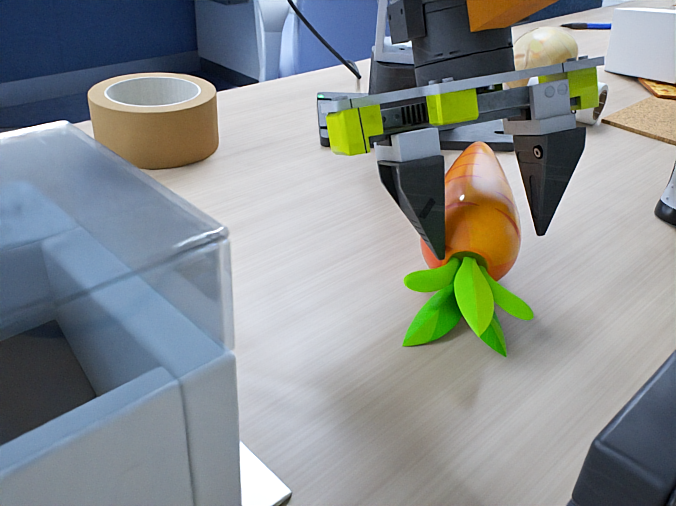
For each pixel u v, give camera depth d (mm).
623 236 455
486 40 322
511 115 360
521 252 429
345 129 317
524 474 272
